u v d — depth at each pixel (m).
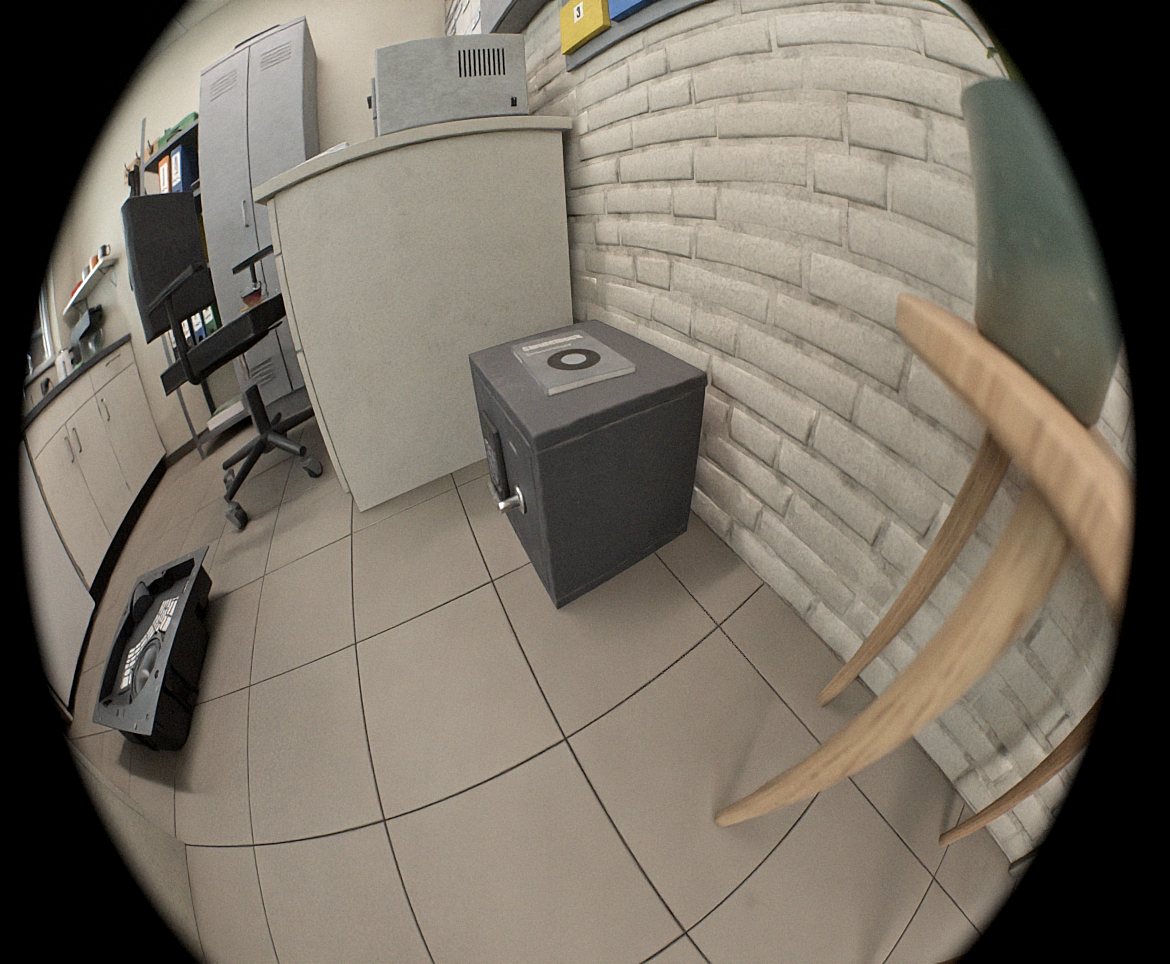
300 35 0.520
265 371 1.212
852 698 0.398
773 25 0.210
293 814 0.288
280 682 0.457
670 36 0.346
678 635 0.548
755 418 0.535
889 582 0.354
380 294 0.638
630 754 0.414
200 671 0.408
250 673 0.455
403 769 0.390
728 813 0.295
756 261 0.429
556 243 0.792
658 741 0.424
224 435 1.400
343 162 0.453
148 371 0.935
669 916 0.242
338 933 0.172
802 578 0.517
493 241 0.716
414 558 0.703
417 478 0.874
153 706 0.212
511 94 0.583
